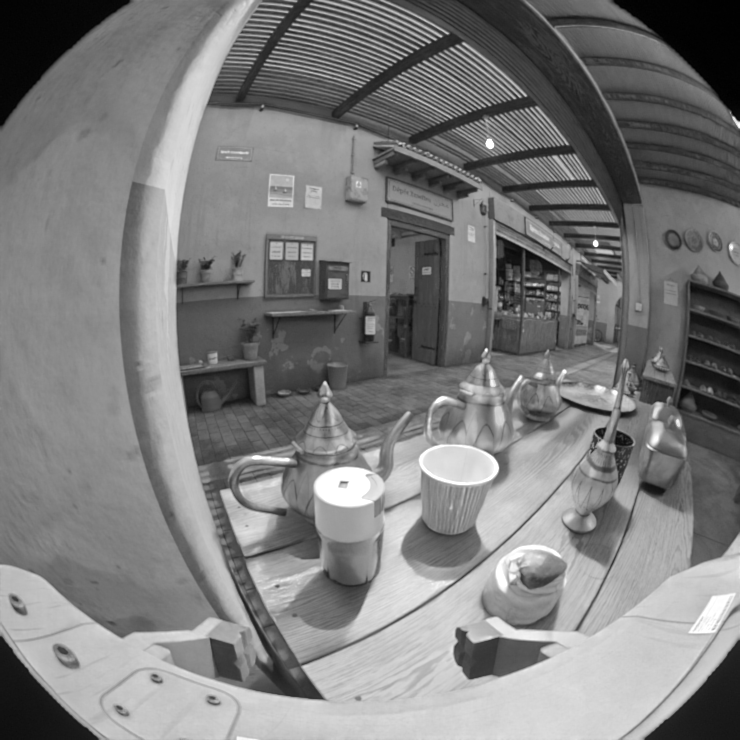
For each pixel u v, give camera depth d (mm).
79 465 72
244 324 2933
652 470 302
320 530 224
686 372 1928
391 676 139
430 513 311
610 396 808
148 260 86
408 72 1816
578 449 487
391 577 250
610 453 254
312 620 193
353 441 310
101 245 64
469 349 5143
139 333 88
